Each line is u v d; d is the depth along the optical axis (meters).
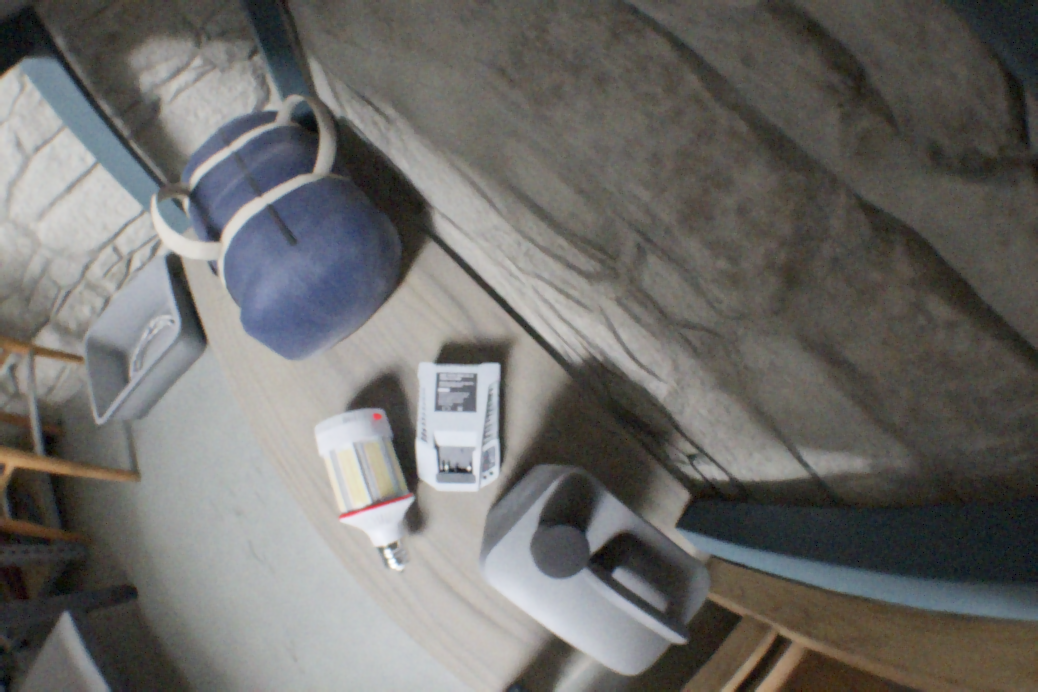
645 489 0.468
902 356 0.136
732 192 0.175
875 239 0.120
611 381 0.485
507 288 0.547
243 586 0.447
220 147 0.382
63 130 0.218
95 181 0.340
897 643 0.146
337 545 0.393
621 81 0.176
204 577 0.432
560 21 0.168
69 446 0.435
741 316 0.231
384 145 0.525
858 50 0.075
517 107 0.255
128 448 0.491
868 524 0.175
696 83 0.144
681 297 0.270
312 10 0.354
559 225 0.332
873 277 0.131
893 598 0.129
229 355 0.471
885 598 0.137
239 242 0.334
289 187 0.368
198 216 0.365
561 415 0.499
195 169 0.376
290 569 0.483
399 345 0.513
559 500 0.251
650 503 0.460
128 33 0.222
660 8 0.124
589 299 0.384
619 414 0.545
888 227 0.111
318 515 0.405
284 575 0.476
